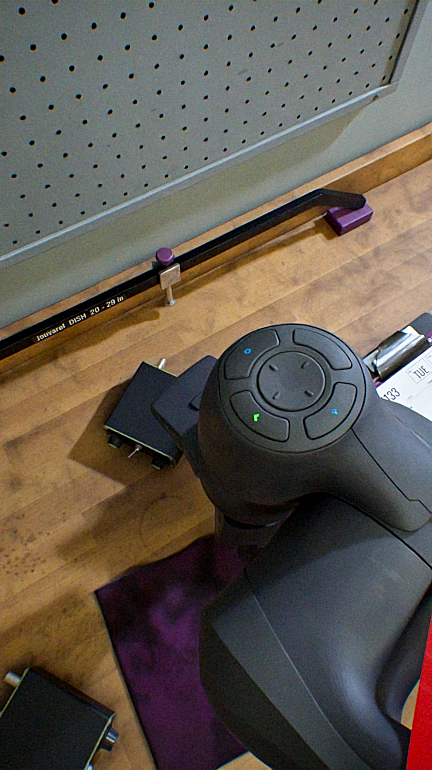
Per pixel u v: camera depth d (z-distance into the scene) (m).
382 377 0.761
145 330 0.788
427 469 0.278
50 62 0.450
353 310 0.812
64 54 0.451
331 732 0.233
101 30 0.452
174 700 0.607
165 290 0.806
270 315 0.804
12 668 0.617
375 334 0.797
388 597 0.261
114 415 0.693
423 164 0.927
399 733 0.228
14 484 0.696
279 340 0.284
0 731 0.560
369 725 0.231
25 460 0.708
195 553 0.665
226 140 0.633
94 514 0.684
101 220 0.620
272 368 0.270
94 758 0.587
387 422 0.274
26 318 0.710
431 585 0.268
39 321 0.709
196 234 0.775
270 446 0.255
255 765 0.589
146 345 0.778
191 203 0.715
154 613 0.627
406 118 0.831
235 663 0.254
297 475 0.270
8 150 0.493
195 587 0.652
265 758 0.257
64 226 0.603
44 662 0.620
